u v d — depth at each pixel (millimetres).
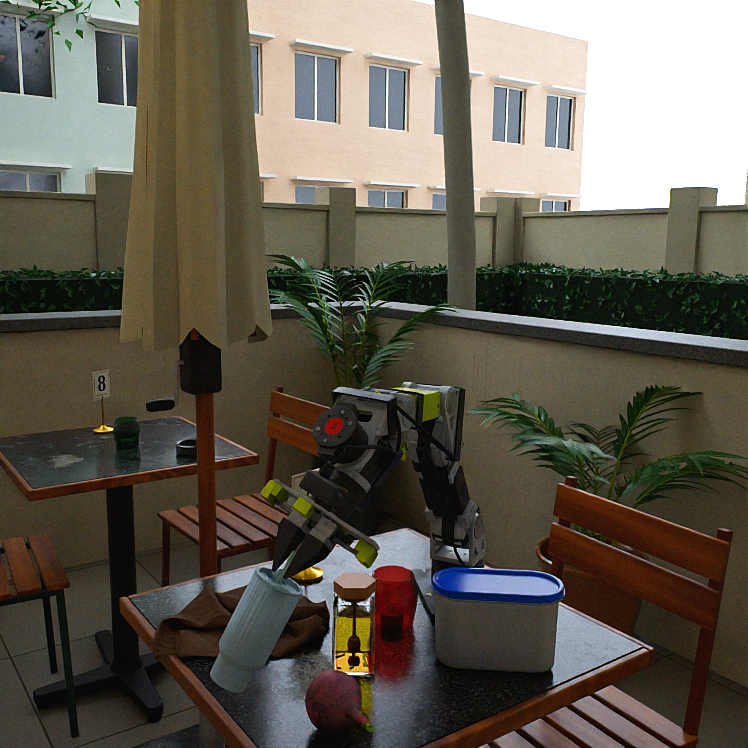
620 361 2745
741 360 2351
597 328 2929
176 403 1720
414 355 3706
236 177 1614
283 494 1010
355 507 991
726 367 2424
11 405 3090
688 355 2494
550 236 9433
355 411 968
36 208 6696
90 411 3269
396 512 3933
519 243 9775
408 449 1209
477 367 3352
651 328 7515
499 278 8828
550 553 1772
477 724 998
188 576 3225
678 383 2565
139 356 3355
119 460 2183
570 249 9199
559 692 1075
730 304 6844
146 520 3475
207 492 1777
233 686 930
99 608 2937
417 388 1193
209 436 1760
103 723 2238
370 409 1001
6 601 2029
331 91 19565
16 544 2347
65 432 2496
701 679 1455
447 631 1116
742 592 2443
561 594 1103
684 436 2563
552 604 1091
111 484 2025
